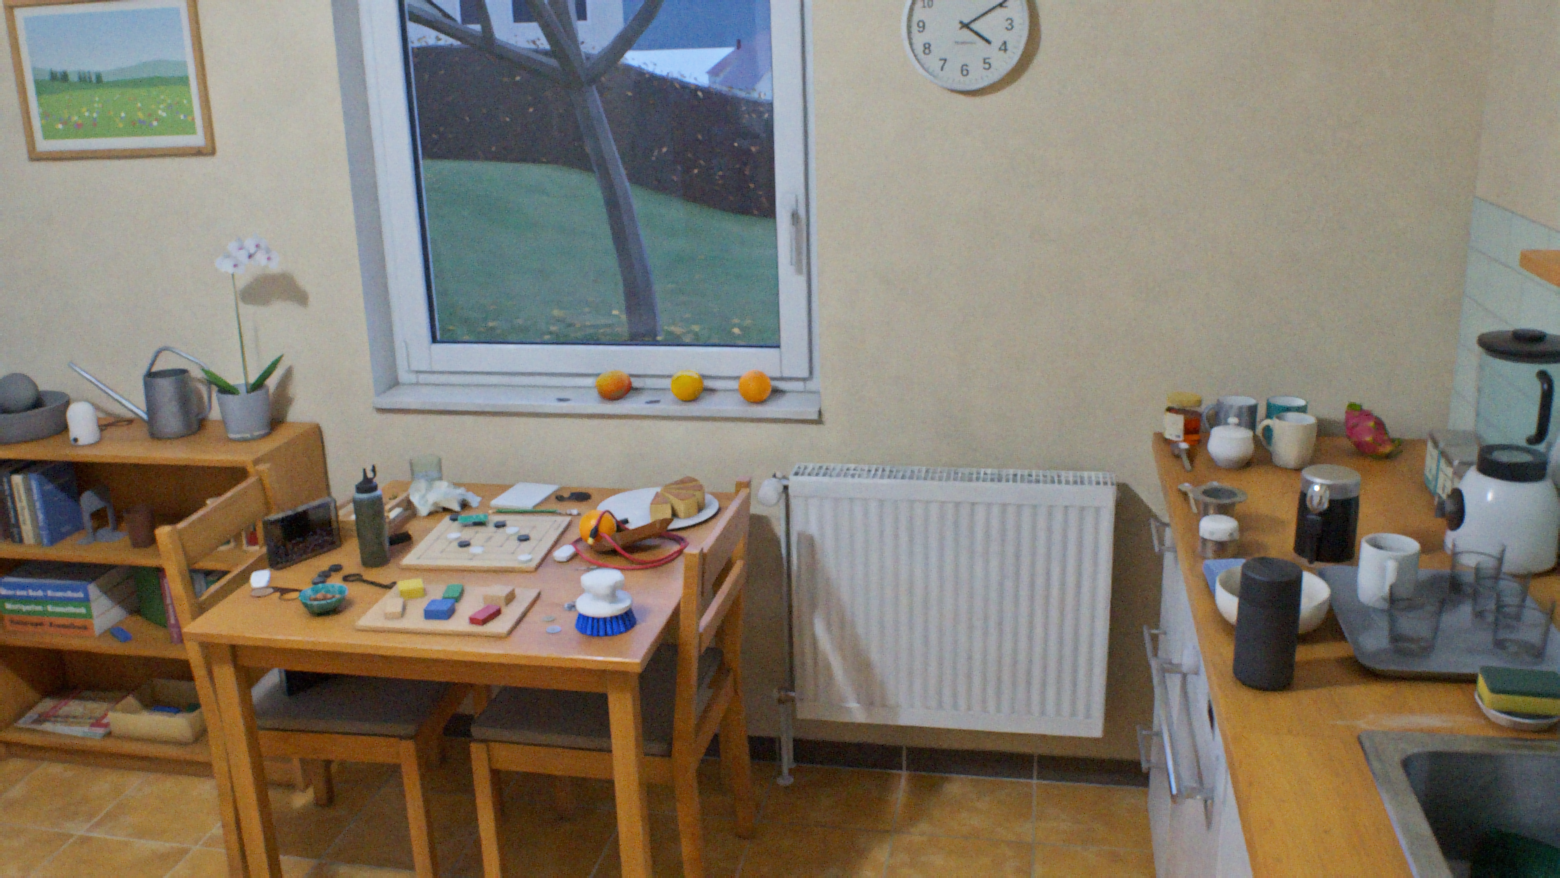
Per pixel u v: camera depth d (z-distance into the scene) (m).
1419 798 1.617
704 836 3.056
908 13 2.754
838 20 2.808
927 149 2.851
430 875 2.741
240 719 2.509
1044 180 2.824
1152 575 3.032
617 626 2.369
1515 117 2.438
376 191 3.248
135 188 3.235
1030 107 2.786
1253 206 2.758
